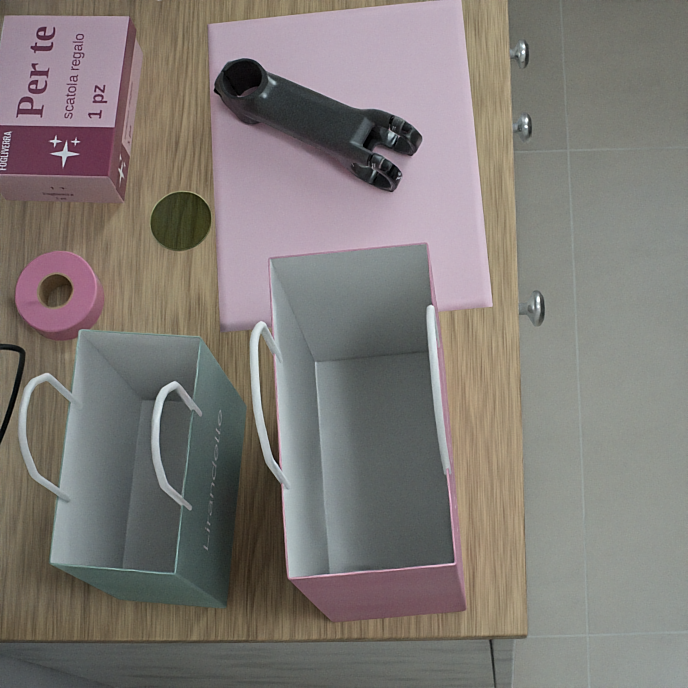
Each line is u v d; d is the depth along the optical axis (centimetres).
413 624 104.3
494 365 109.1
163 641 105.4
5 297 112.4
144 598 103.3
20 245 113.5
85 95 110.4
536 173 198.6
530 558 184.9
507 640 113.1
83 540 96.3
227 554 104.6
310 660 125.6
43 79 111.0
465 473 107.0
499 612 104.2
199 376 92.8
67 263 110.3
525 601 104.4
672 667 180.4
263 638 104.6
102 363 98.8
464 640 110.4
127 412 105.7
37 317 109.3
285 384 90.7
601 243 195.5
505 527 105.8
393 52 116.2
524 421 189.6
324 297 96.2
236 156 114.5
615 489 186.7
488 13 116.8
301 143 114.5
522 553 105.3
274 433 108.5
